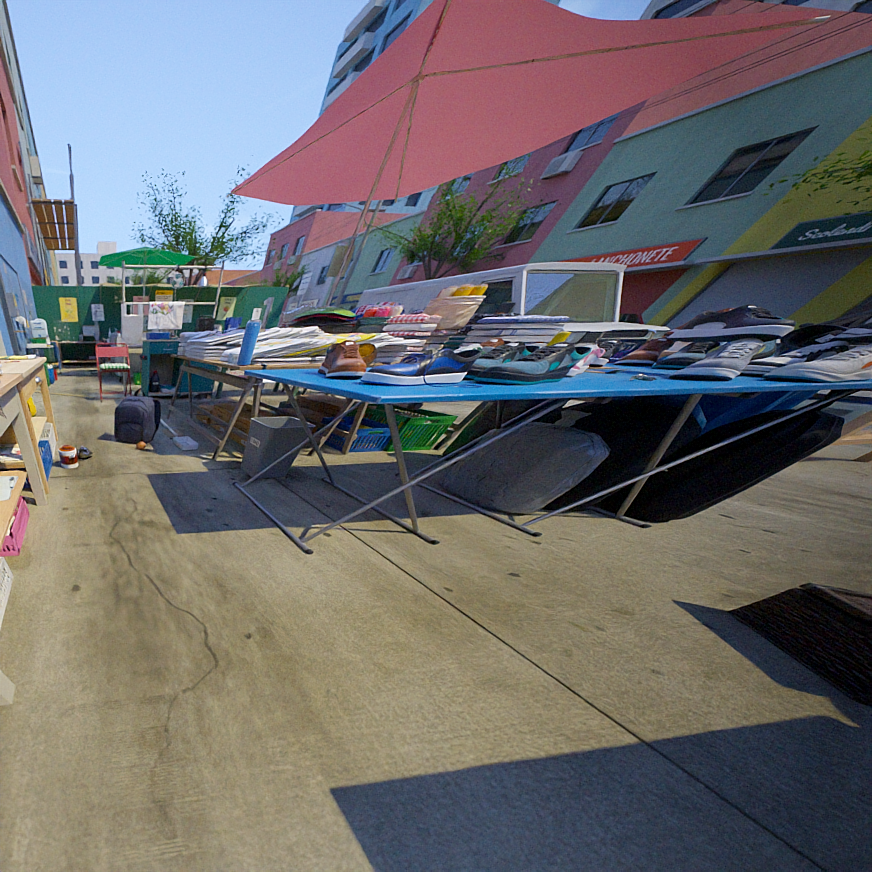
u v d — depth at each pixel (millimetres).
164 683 756
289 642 854
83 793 575
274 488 1713
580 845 511
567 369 875
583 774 594
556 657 808
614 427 1236
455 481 1588
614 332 4019
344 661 803
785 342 1070
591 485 1325
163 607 968
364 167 2350
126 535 1320
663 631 875
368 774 596
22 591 1035
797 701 707
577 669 778
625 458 1235
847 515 1412
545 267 4248
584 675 765
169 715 692
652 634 866
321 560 1163
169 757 623
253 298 8107
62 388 5134
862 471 1847
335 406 2681
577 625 895
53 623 918
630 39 1345
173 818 544
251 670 784
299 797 568
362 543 1255
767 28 1240
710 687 736
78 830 532
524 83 1618
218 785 584
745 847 508
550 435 1269
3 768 610
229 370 7516
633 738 645
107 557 1190
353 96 1595
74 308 7849
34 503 1583
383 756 622
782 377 864
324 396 3062
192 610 957
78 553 1214
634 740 642
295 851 508
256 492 1671
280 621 917
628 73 1485
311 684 751
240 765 611
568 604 965
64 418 3235
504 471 1399
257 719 684
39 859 503
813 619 795
